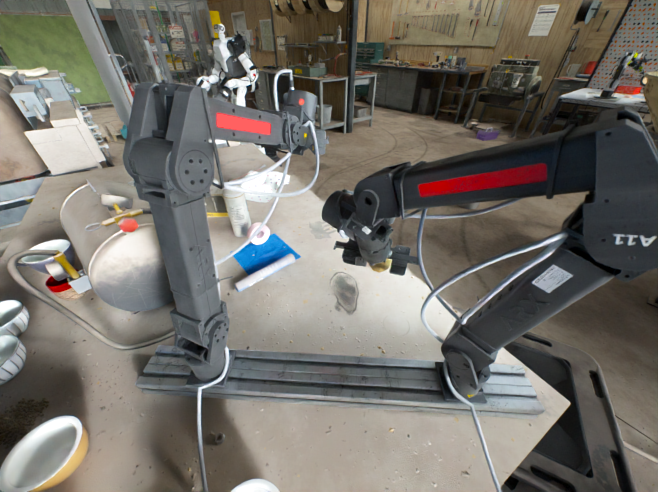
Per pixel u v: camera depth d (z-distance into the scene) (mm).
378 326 622
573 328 1638
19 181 1475
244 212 856
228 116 355
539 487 907
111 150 4243
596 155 196
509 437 449
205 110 299
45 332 611
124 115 2404
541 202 2883
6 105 1174
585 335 1599
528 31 4580
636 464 1117
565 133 221
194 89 281
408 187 328
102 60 1987
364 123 5538
